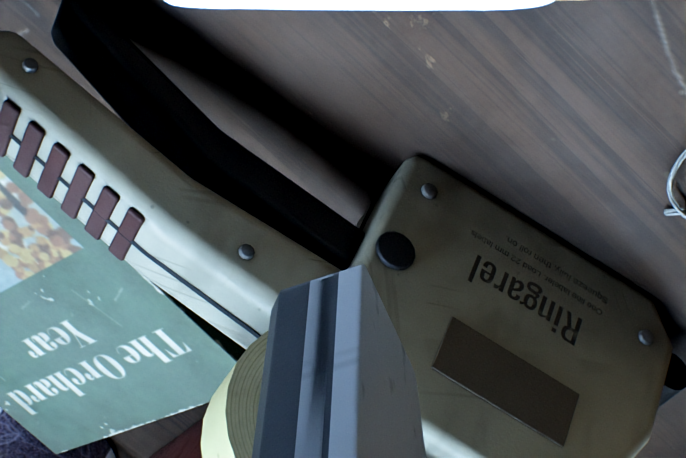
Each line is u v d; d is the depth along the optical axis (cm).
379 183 45.5
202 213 39.8
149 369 53.2
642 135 39.9
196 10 43.0
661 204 41.5
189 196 39.9
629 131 40.0
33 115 39.5
